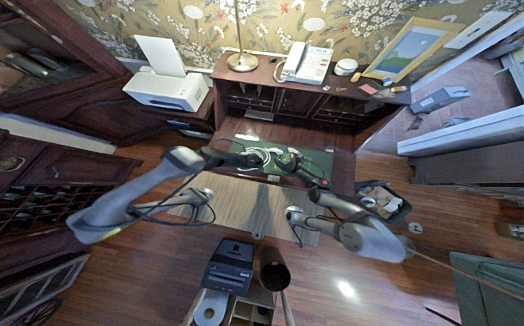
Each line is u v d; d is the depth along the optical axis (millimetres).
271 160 790
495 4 412
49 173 898
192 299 1150
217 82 656
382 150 1608
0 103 790
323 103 726
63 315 1116
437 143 1249
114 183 1318
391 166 1552
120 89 997
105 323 1099
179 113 903
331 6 481
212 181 722
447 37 439
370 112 763
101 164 1164
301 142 830
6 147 716
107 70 874
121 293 1167
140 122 1361
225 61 646
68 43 693
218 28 619
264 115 892
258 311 1001
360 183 1062
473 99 1882
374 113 732
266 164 776
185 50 761
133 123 1335
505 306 798
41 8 584
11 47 842
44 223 1005
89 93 945
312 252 1266
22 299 971
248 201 687
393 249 214
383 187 1018
